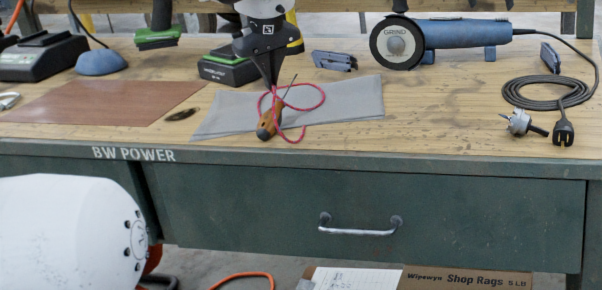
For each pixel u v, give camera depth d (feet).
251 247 3.259
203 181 3.111
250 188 3.084
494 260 3.051
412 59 3.888
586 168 2.724
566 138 2.838
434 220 2.998
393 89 3.630
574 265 2.992
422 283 4.234
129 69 4.183
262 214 3.147
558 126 2.852
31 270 1.137
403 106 3.384
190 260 5.593
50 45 4.125
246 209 3.148
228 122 3.256
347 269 5.373
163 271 5.453
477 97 3.463
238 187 3.093
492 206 2.911
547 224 2.909
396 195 2.966
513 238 2.975
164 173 3.127
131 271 1.288
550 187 2.817
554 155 2.784
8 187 1.213
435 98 3.474
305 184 3.020
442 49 4.310
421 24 3.941
